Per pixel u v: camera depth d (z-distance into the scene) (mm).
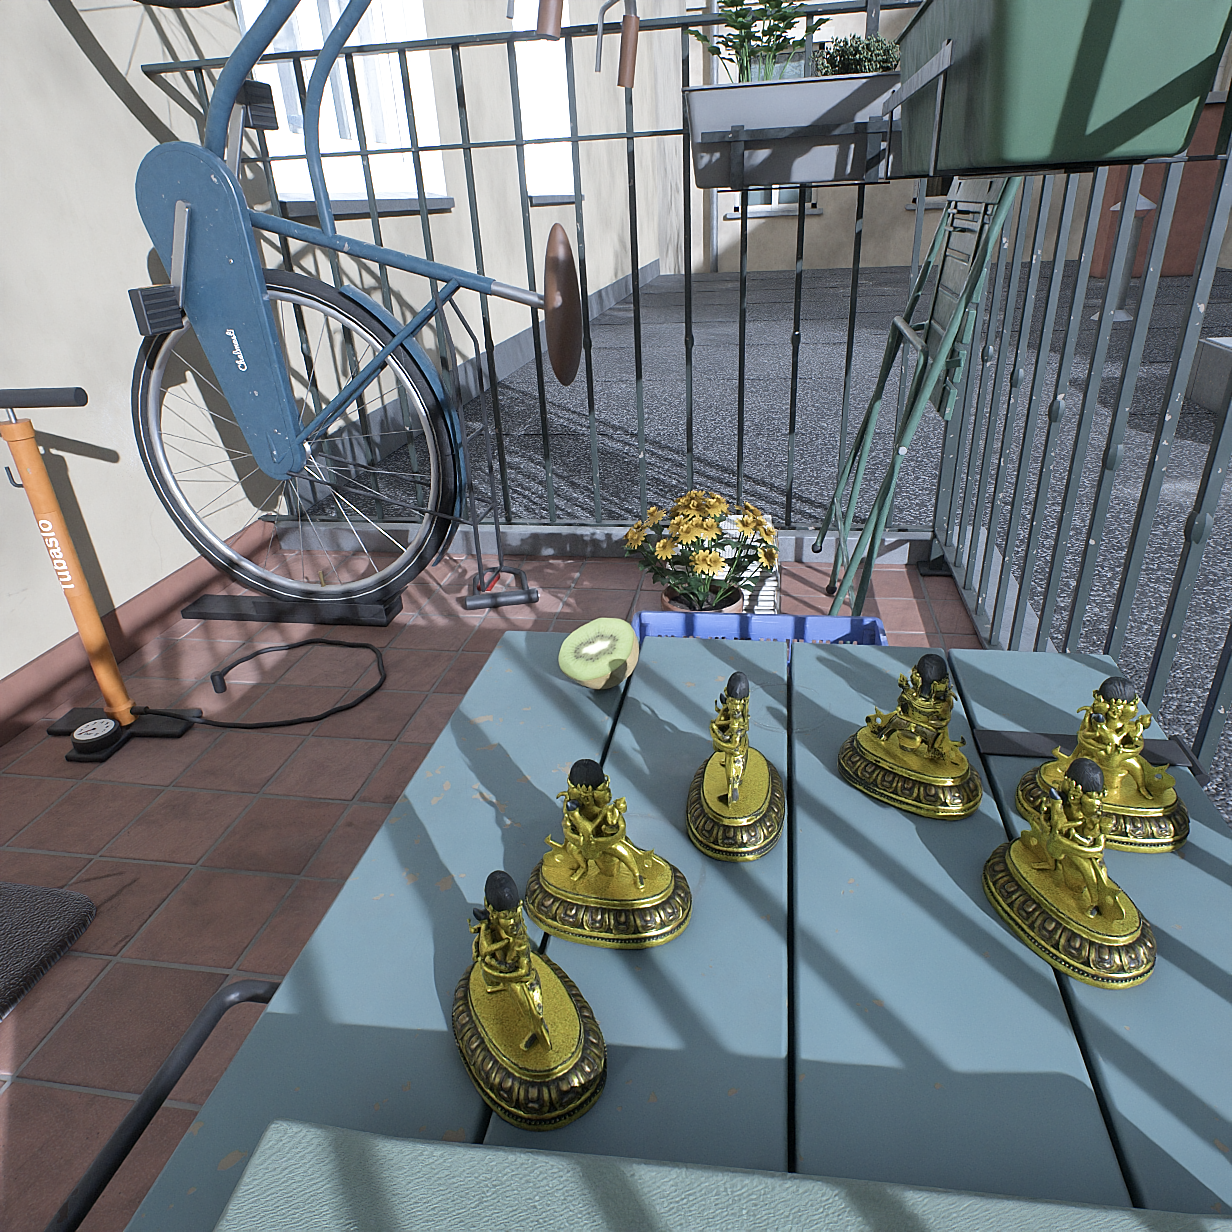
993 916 408
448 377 1902
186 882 1124
